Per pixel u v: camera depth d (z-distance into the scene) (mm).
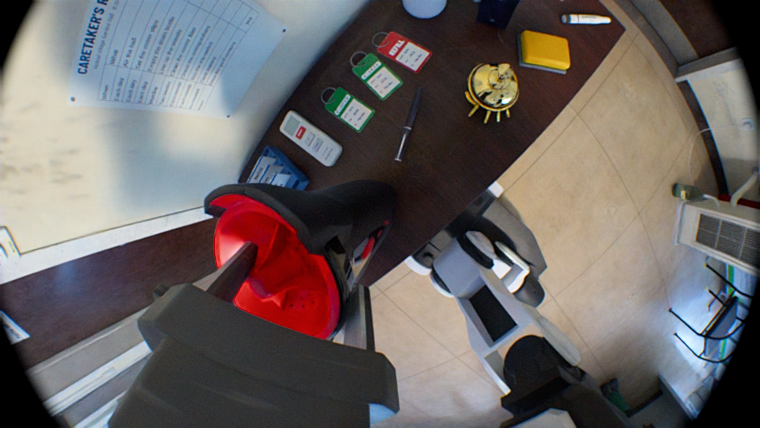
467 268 495
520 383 252
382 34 343
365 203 210
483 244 519
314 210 110
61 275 212
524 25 267
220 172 442
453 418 1344
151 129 222
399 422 1534
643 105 636
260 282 114
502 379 311
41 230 96
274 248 130
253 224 139
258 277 115
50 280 175
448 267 538
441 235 940
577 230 898
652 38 490
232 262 102
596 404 112
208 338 52
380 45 347
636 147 702
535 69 280
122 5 81
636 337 769
